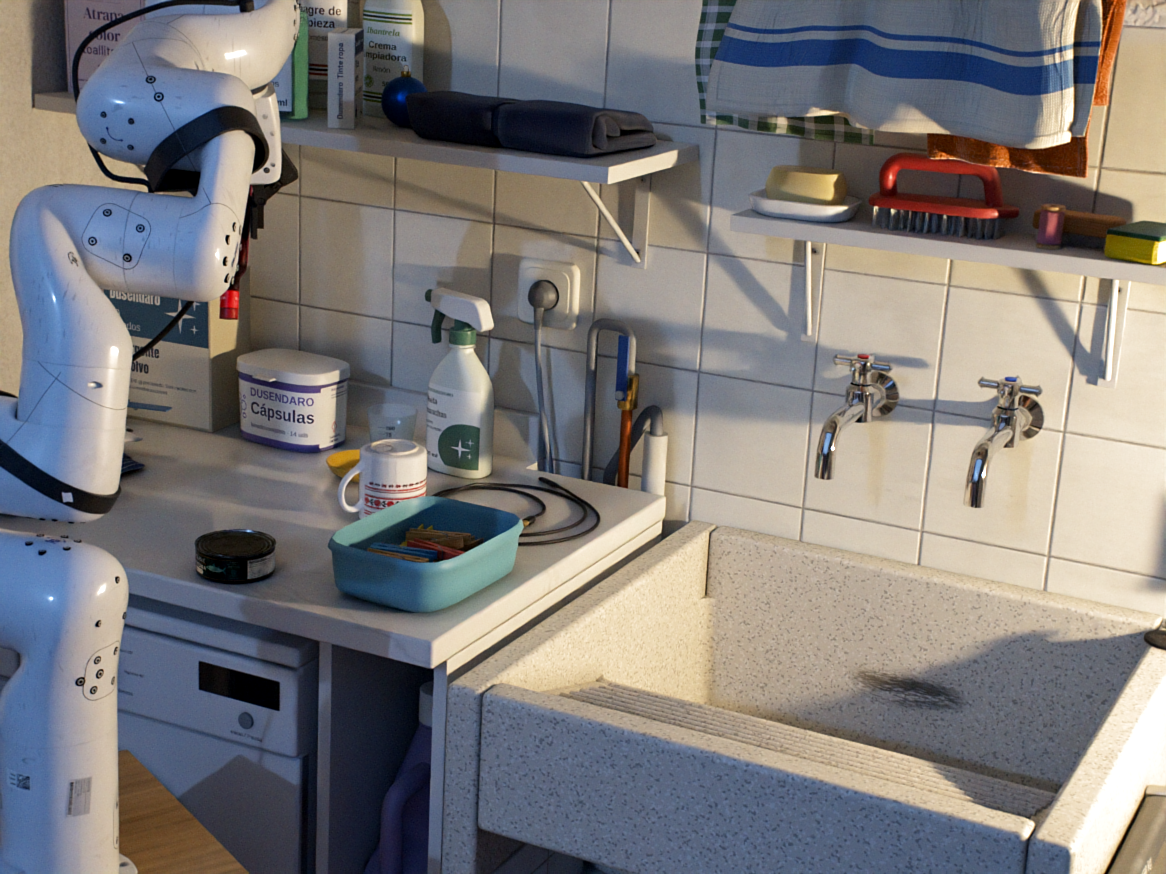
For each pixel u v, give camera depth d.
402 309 2.564
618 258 2.400
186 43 1.684
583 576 2.201
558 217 2.424
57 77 2.477
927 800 1.716
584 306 2.438
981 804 1.811
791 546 2.349
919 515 2.299
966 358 2.227
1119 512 2.190
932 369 2.248
